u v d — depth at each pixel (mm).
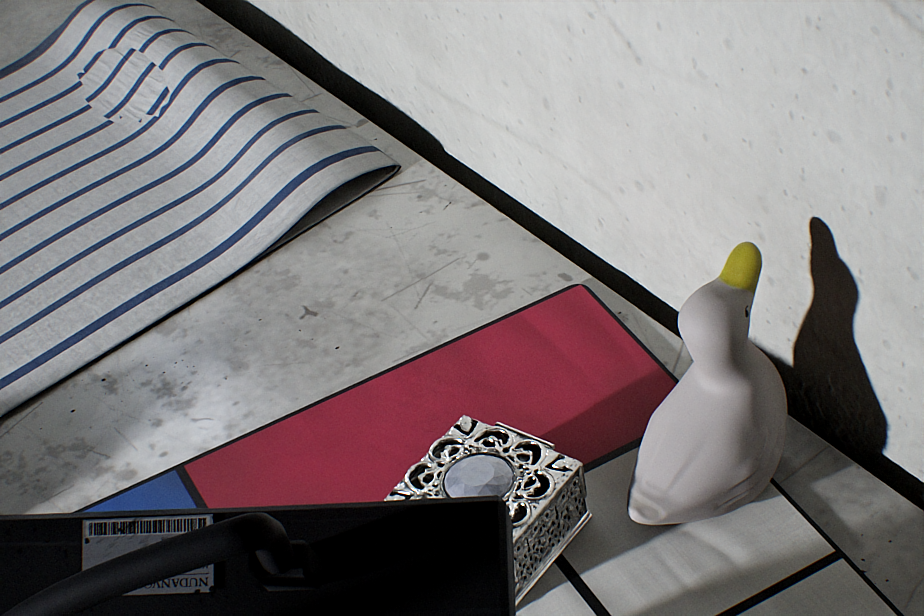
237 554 330
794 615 683
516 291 856
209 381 841
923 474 727
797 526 716
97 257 920
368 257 892
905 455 732
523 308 842
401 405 805
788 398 788
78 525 378
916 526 709
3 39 1117
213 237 915
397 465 777
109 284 901
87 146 1000
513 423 786
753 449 705
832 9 629
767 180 718
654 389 788
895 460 740
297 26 1037
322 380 829
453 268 876
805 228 712
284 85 1022
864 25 618
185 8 1108
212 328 869
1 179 989
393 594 368
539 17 804
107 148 995
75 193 966
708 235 777
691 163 760
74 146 1002
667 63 736
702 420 706
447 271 875
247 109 976
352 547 371
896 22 603
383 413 803
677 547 718
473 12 853
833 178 680
